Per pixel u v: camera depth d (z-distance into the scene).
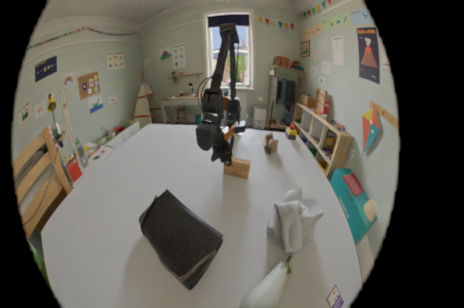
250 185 0.434
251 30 2.150
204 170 0.530
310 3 0.883
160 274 0.200
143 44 2.893
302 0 1.029
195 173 0.517
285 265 0.154
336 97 0.966
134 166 0.571
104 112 2.136
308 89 1.833
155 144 0.763
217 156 0.429
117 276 0.161
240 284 0.178
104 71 1.920
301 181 0.395
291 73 2.229
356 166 0.554
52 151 0.269
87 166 0.668
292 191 0.302
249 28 2.219
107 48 1.816
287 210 0.232
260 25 2.015
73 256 0.121
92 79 1.625
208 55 2.773
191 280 0.165
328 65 1.022
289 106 2.235
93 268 0.140
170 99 2.789
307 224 0.190
